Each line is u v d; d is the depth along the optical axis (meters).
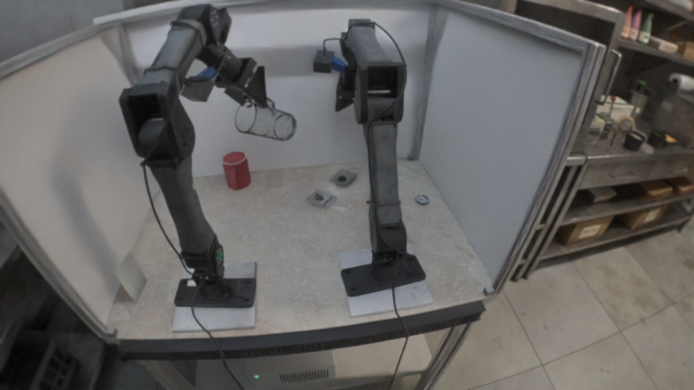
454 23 0.763
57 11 0.972
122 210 0.742
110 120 0.698
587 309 1.489
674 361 1.143
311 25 0.831
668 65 1.610
